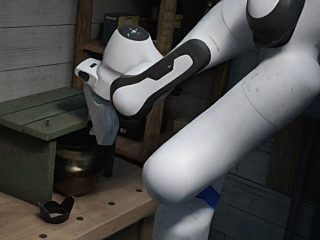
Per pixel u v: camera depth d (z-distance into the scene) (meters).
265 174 2.183
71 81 2.042
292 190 2.103
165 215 1.051
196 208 1.055
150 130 1.853
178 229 1.030
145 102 1.113
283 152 2.097
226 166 0.957
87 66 1.283
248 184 2.237
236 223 2.305
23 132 1.324
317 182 2.038
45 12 1.849
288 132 2.071
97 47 1.933
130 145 1.998
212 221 2.377
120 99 1.125
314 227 2.026
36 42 1.852
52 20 1.883
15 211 1.366
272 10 0.853
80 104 1.534
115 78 1.230
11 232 1.274
